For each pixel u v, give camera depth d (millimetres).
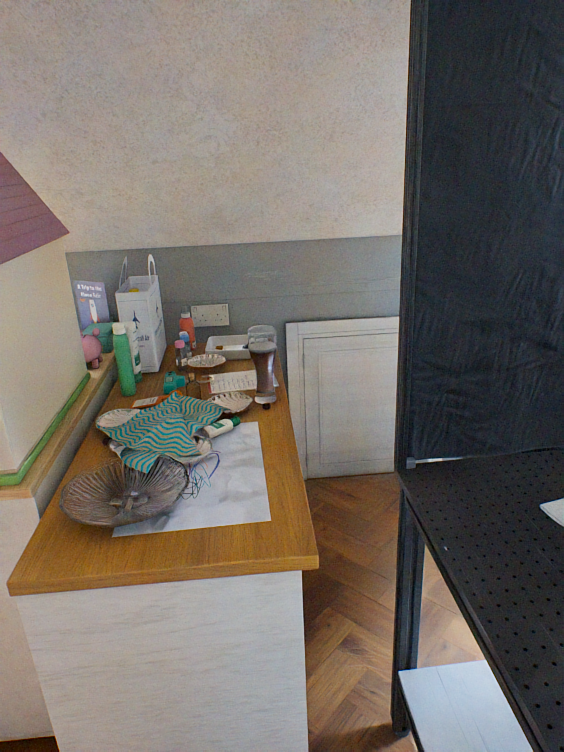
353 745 1368
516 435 1160
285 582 974
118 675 1022
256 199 1821
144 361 1771
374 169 1717
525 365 1102
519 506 1002
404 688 1250
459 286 1029
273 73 1320
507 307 1048
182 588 959
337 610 1773
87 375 1620
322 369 2296
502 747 1119
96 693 1034
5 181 1327
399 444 1108
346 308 2226
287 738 1124
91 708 1047
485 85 904
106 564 942
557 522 953
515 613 773
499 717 1178
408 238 957
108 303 2134
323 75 1338
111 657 1004
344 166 1690
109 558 956
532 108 923
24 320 1204
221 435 1362
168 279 2119
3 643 1248
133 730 1078
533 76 904
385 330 2256
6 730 1348
